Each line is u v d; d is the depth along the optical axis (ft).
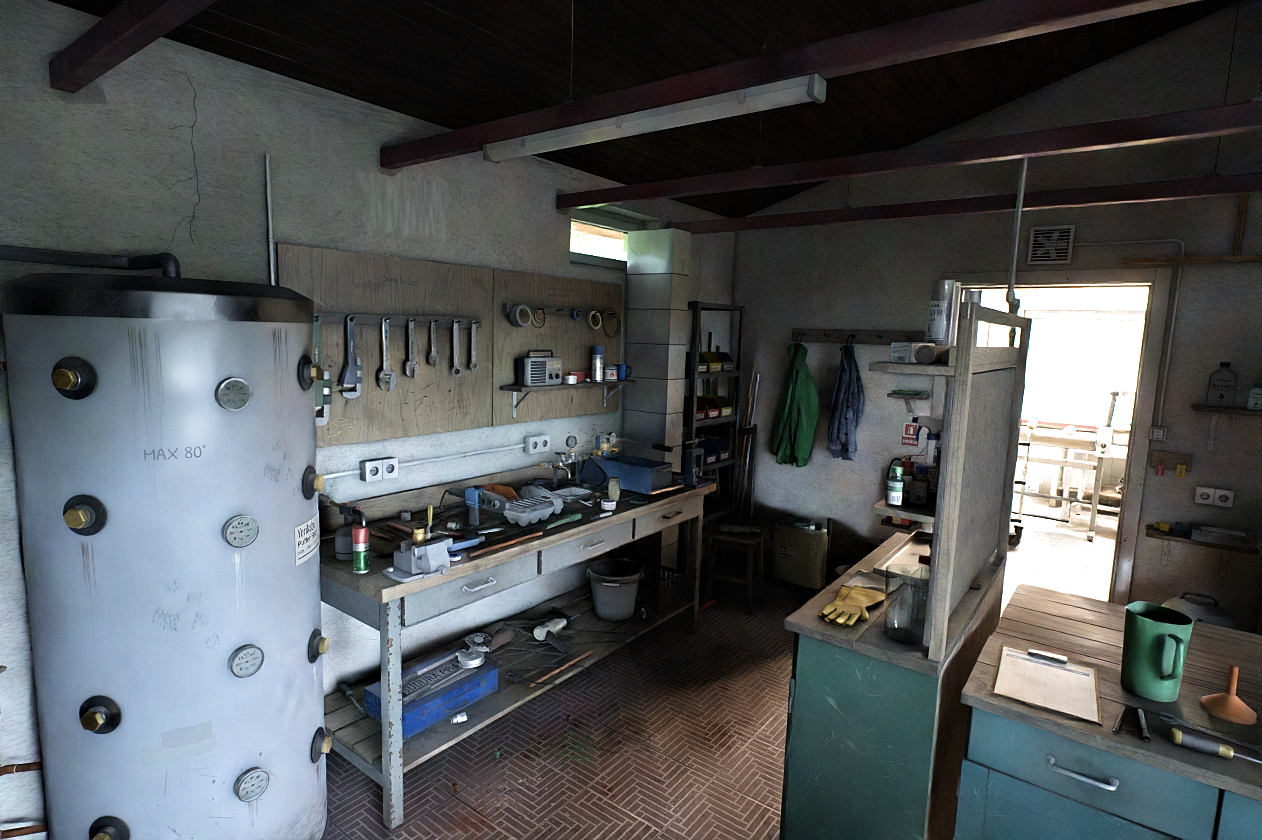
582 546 9.386
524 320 10.720
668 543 13.348
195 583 5.370
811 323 15.426
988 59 10.825
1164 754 4.605
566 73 8.769
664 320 12.659
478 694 8.786
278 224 7.786
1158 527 11.574
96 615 5.173
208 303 5.193
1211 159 11.023
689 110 5.846
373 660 9.416
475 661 8.932
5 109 5.855
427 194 9.339
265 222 7.669
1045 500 23.916
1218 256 10.863
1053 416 24.371
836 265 14.960
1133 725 4.946
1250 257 10.634
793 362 15.302
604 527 9.606
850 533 15.278
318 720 6.658
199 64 6.988
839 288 14.962
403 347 9.206
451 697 8.420
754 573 15.651
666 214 13.980
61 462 5.025
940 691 5.603
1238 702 5.094
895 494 5.634
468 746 8.869
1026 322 7.816
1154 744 4.717
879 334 14.453
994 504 7.667
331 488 8.648
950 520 5.338
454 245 9.790
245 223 7.501
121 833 5.390
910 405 14.069
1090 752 4.880
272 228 7.689
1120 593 12.238
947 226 13.518
